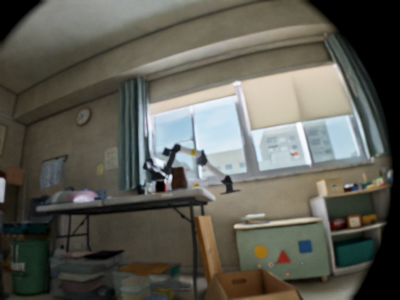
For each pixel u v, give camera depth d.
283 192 1.794
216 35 2.054
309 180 1.738
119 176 2.217
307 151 1.863
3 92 2.898
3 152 2.859
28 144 3.193
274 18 1.872
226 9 2.094
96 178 2.529
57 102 2.809
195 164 2.215
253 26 1.931
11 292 1.340
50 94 2.800
